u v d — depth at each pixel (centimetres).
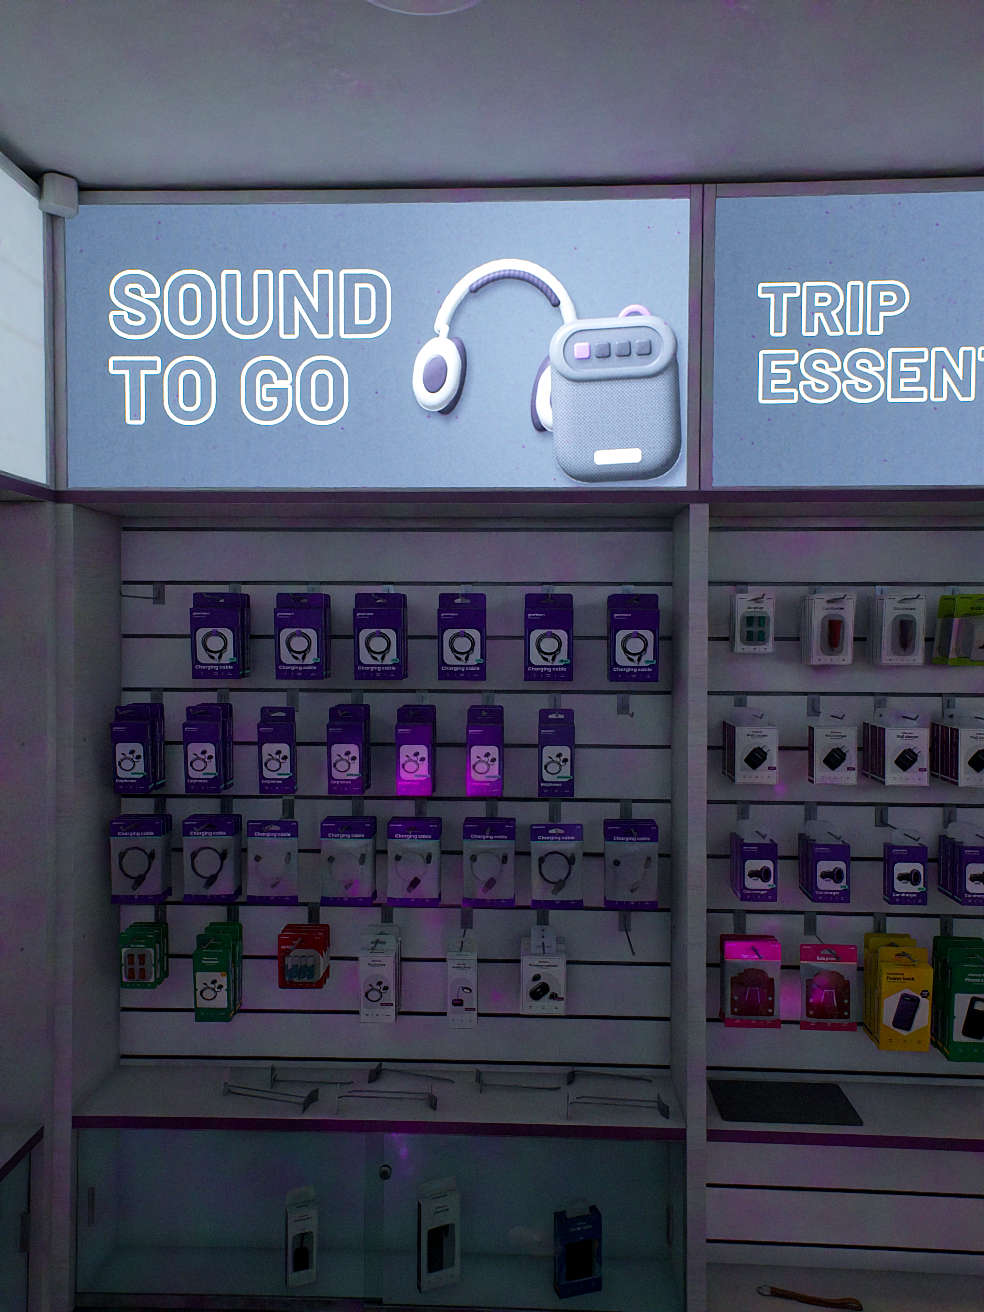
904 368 188.3
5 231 178.5
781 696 211.4
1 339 176.9
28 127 172.5
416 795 201.3
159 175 189.4
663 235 189.8
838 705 211.0
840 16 140.7
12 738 192.3
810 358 189.0
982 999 196.4
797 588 211.0
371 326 192.4
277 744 201.6
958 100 162.7
